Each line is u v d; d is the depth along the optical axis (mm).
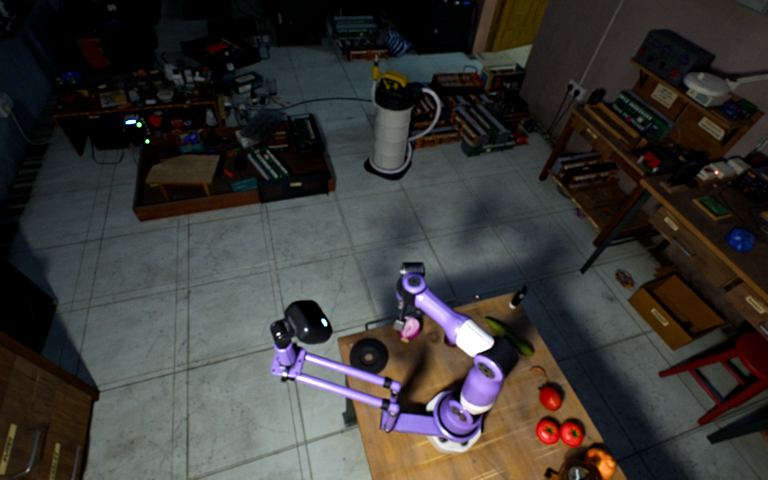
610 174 2793
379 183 2837
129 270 2188
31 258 2187
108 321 1983
